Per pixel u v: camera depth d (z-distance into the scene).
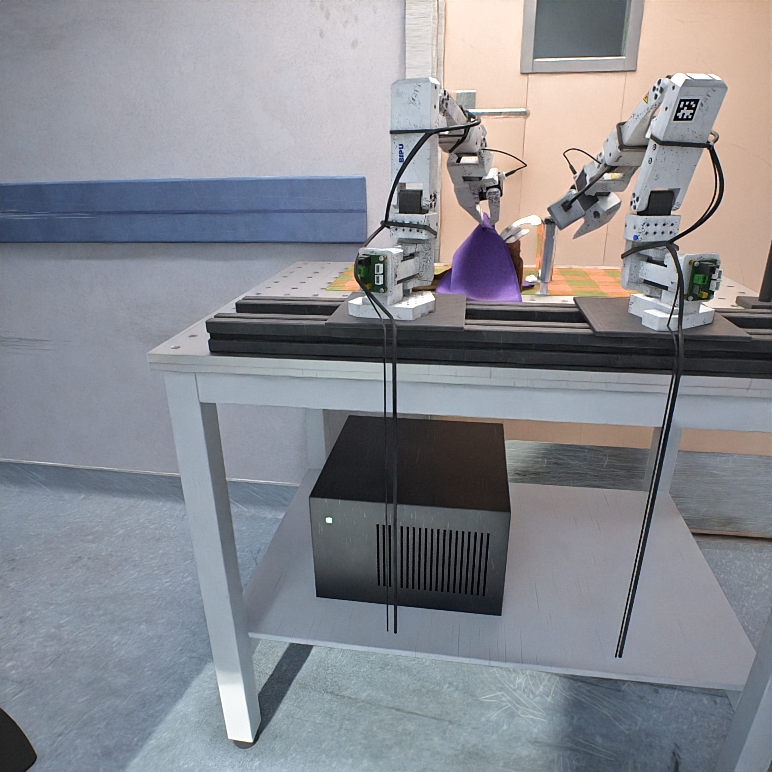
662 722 1.028
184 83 1.255
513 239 0.917
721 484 1.468
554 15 4.134
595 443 1.484
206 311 1.459
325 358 0.677
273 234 1.332
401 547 0.945
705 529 1.525
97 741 1.009
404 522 0.926
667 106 0.572
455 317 0.664
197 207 1.337
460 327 0.630
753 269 1.261
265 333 0.684
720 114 1.159
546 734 1.013
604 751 0.980
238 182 1.299
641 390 0.625
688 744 0.986
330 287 1.035
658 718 1.036
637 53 1.140
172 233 1.371
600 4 4.060
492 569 0.934
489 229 0.910
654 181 0.619
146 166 1.341
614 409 0.649
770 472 1.433
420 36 1.136
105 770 0.959
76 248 1.452
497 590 0.949
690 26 1.110
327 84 1.209
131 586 1.386
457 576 0.951
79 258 1.461
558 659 0.883
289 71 1.211
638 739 0.999
